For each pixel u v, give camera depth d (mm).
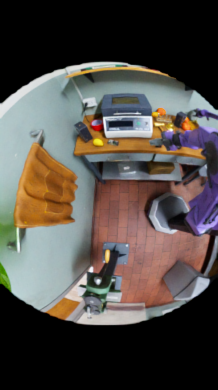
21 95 201
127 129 605
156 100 573
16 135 314
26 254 378
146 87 453
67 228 809
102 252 1371
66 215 685
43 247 516
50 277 499
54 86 383
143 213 1396
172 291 656
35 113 372
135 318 540
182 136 335
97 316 661
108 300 421
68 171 648
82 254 1067
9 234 311
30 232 439
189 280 596
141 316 570
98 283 431
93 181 1458
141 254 1274
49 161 479
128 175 1295
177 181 1300
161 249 1238
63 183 615
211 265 757
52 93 412
